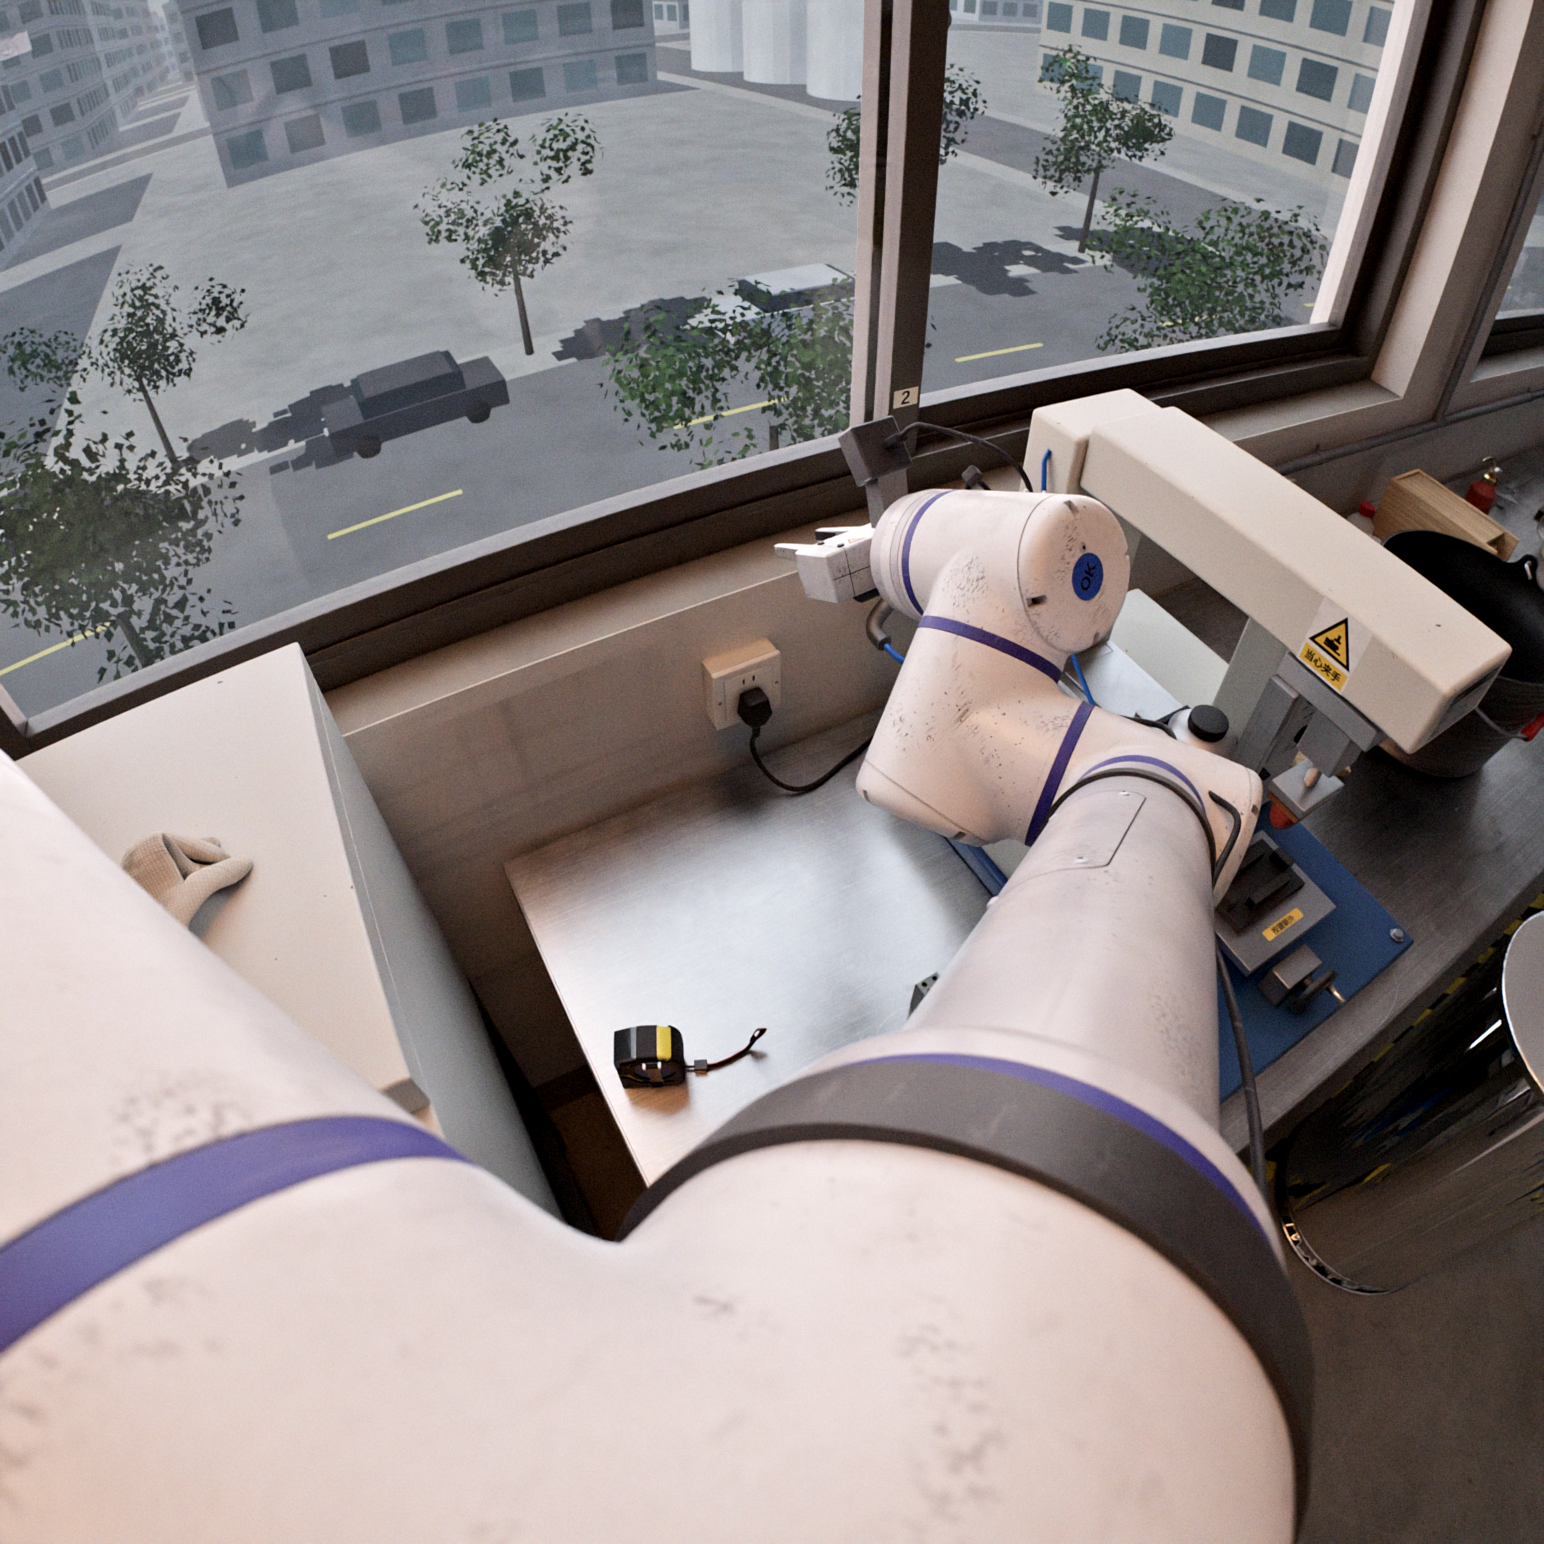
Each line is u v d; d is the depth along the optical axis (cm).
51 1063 7.1
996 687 55.2
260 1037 9.6
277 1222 6.7
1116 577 56.0
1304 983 86.3
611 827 110.1
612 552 96.5
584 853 107.6
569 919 101.7
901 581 63.6
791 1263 9.2
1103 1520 6.2
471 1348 6.3
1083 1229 9.9
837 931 100.2
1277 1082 86.2
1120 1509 6.3
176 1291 5.6
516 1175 72.0
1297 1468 9.2
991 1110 11.8
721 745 115.3
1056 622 54.3
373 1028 48.9
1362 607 62.0
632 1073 85.6
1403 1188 111.5
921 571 61.2
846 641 113.2
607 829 109.9
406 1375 5.8
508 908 116.9
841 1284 8.7
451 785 97.8
